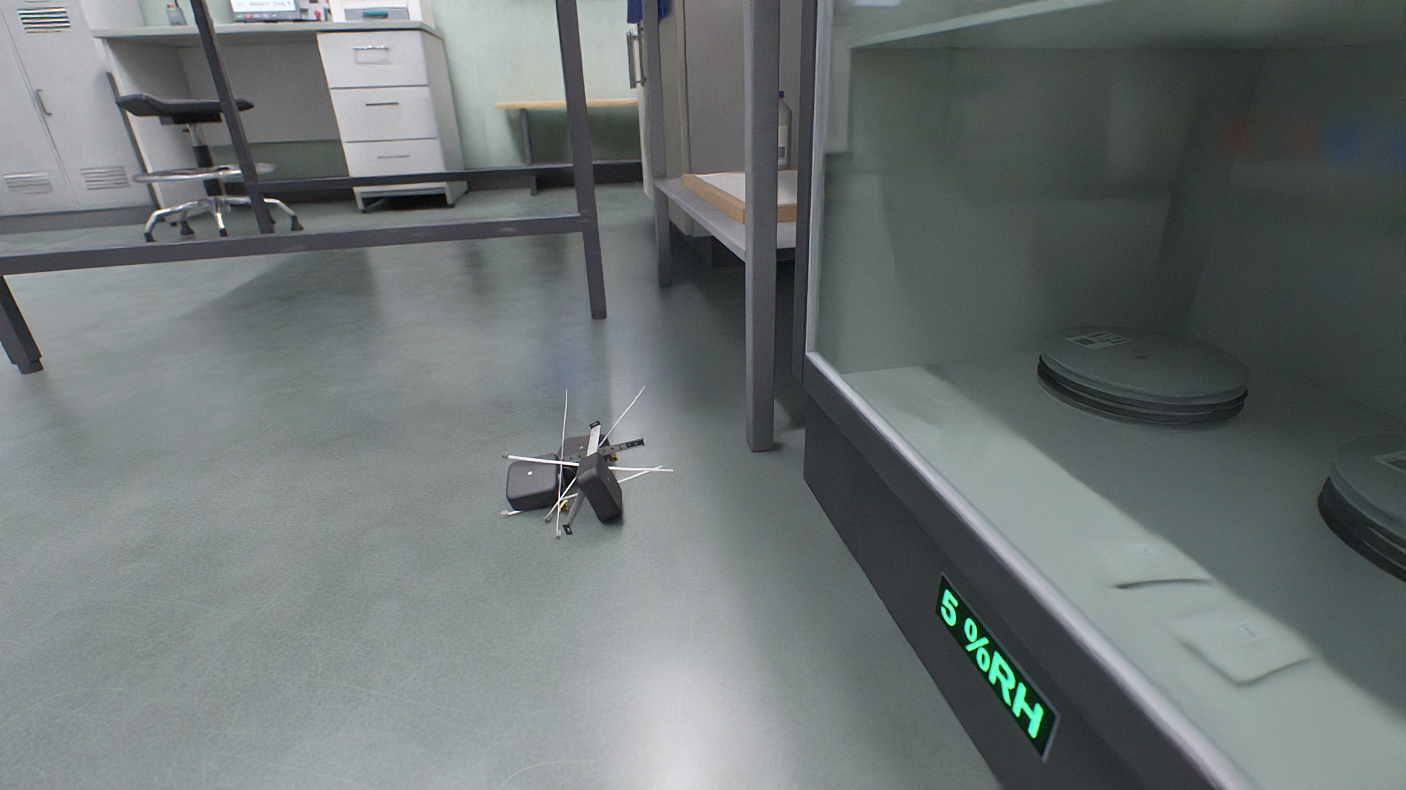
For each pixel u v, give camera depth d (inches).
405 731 18.28
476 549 25.81
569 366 43.47
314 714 18.84
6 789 16.70
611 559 25.05
